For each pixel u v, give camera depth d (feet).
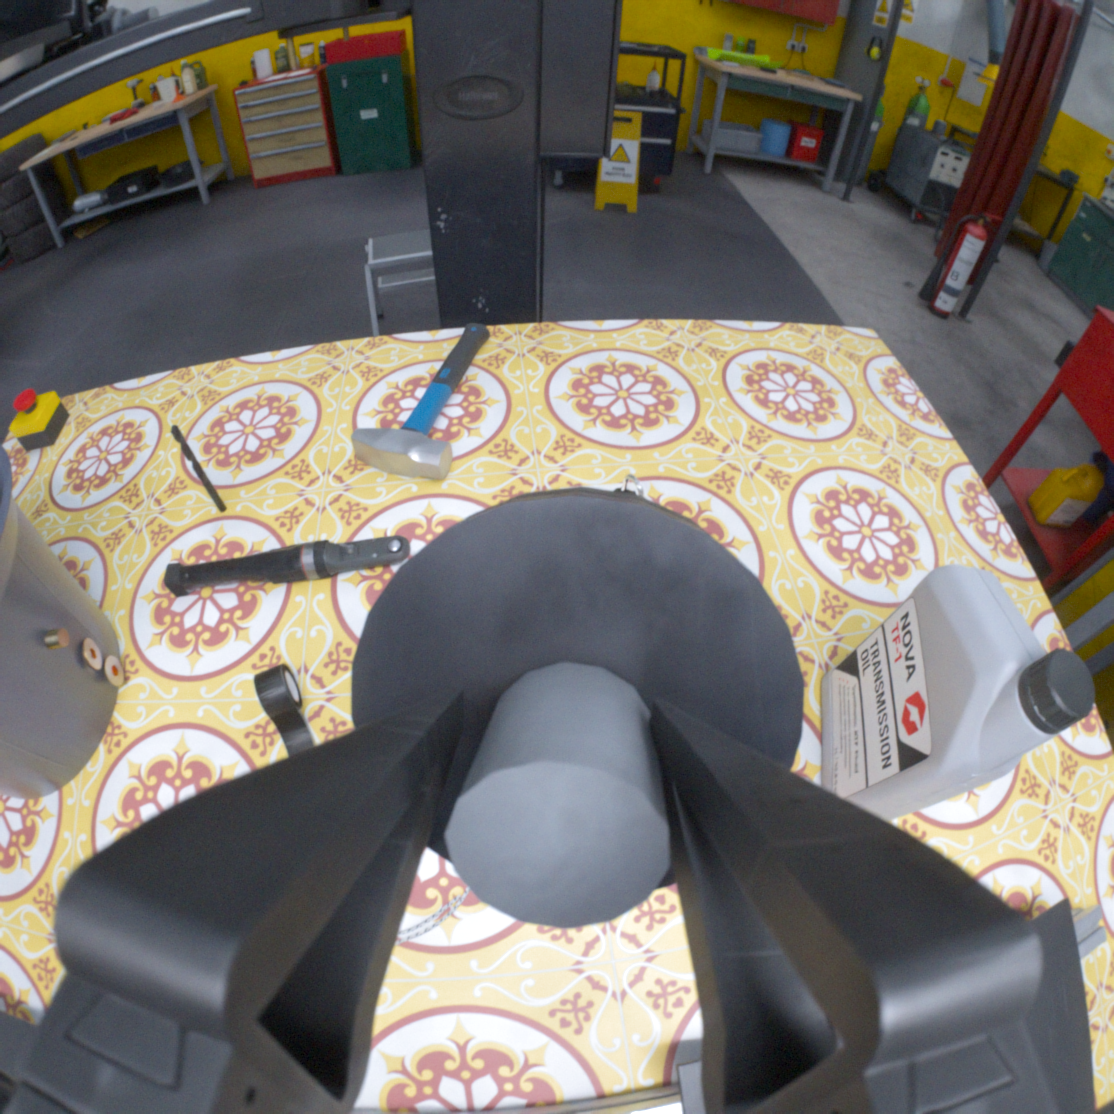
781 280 8.757
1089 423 4.032
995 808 1.338
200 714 1.463
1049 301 10.286
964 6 8.082
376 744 0.247
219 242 9.548
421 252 5.828
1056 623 1.715
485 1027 1.056
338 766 0.219
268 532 1.844
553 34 2.474
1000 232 7.191
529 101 2.788
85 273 9.427
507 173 3.188
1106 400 3.765
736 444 2.150
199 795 0.172
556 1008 1.091
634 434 2.155
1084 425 7.307
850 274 9.228
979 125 11.140
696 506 1.963
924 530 1.947
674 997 1.105
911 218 11.769
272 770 0.204
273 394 2.261
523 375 2.339
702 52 10.326
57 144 8.854
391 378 2.316
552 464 2.051
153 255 9.512
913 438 2.248
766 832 0.189
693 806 0.262
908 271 9.718
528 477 2.012
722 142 11.583
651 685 0.384
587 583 0.374
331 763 0.221
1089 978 0.956
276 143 10.493
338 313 7.701
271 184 11.436
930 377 7.471
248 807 0.174
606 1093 0.961
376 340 2.479
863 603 1.755
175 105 8.618
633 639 0.379
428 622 0.389
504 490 1.975
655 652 0.379
